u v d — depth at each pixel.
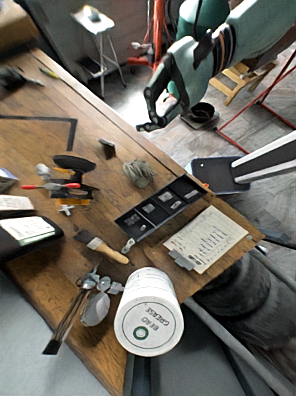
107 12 0.986
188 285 0.264
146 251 0.274
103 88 1.337
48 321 0.189
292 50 1.476
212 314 0.505
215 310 0.458
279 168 0.597
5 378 0.134
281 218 1.140
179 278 0.266
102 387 0.180
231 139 1.226
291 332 0.398
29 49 0.382
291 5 0.139
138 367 0.213
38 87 0.339
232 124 1.294
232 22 0.155
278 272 0.304
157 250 0.275
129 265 0.269
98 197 0.292
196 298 0.483
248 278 0.435
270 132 1.287
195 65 0.173
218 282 0.419
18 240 0.185
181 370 0.295
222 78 1.389
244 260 0.490
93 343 0.201
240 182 0.873
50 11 0.842
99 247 0.247
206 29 0.683
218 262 0.273
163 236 0.280
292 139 0.532
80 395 0.160
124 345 0.173
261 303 0.441
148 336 0.176
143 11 1.097
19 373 0.142
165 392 0.233
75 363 0.180
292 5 0.139
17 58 0.354
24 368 0.147
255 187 1.185
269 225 1.127
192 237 0.277
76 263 0.267
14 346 0.154
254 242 0.282
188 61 0.176
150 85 0.203
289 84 1.393
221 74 1.398
